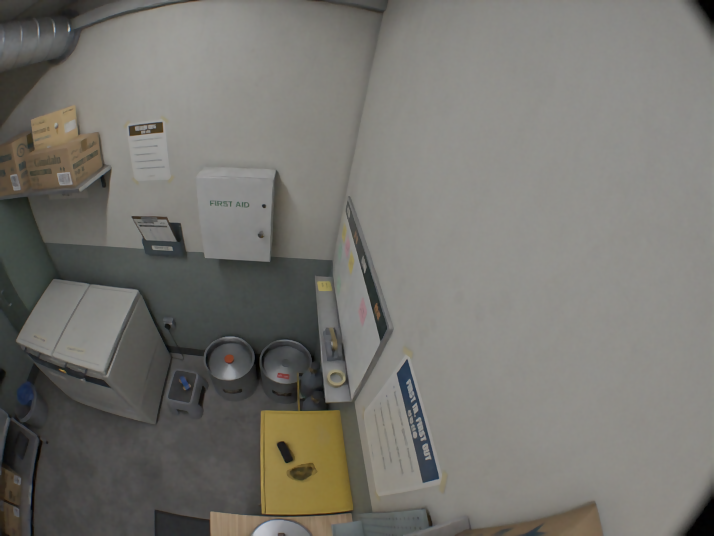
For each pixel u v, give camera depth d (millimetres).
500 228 332
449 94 444
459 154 428
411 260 609
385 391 683
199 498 1228
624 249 151
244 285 1699
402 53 660
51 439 1003
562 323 220
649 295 121
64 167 765
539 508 161
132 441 1381
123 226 1303
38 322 1019
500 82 302
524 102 264
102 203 1183
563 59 182
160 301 1710
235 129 1103
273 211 1376
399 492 499
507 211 318
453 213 450
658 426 75
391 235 739
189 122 1039
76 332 1104
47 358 937
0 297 883
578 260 206
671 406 70
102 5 515
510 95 288
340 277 1320
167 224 1245
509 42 261
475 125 377
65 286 1315
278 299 1810
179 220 1348
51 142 723
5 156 570
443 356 446
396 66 712
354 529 599
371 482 684
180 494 1203
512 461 235
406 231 644
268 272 1653
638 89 102
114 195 1174
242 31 824
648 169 116
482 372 339
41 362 965
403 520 400
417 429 487
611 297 163
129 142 1021
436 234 506
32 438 813
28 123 715
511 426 258
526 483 199
